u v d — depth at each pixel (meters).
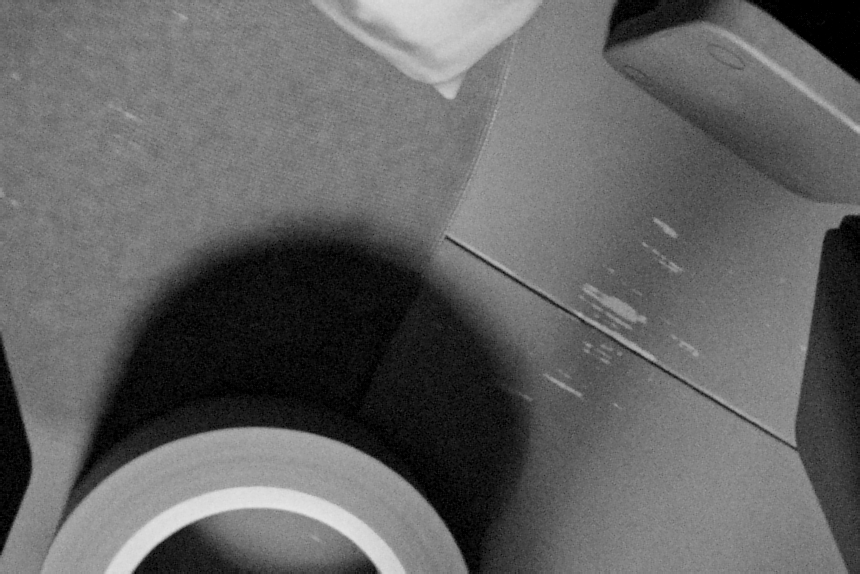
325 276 0.332
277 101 0.326
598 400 0.358
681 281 0.365
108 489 0.272
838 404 0.116
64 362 0.310
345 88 0.332
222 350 0.323
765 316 0.374
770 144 0.335
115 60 0.313
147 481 0.275
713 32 0.276
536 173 0.350
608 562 0.360
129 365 0.316
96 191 0.312
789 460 0.378
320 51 0.330
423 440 0.342
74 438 0.311
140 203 0.316
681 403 0.366
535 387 0.352
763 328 0.374
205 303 0.322
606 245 0.357
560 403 0.354
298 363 0.330
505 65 0.346
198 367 0.321
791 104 0.292
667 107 0.362
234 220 0.324
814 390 0.124
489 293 0.347
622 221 0.359
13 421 0.117
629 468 0.362
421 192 0.339
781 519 0.378
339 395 0.334
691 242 0.366
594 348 0.357
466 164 0.343
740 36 0.273
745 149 0.355
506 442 0.350
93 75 0.311
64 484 0.311
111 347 0.314
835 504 0.117
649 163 0.361
